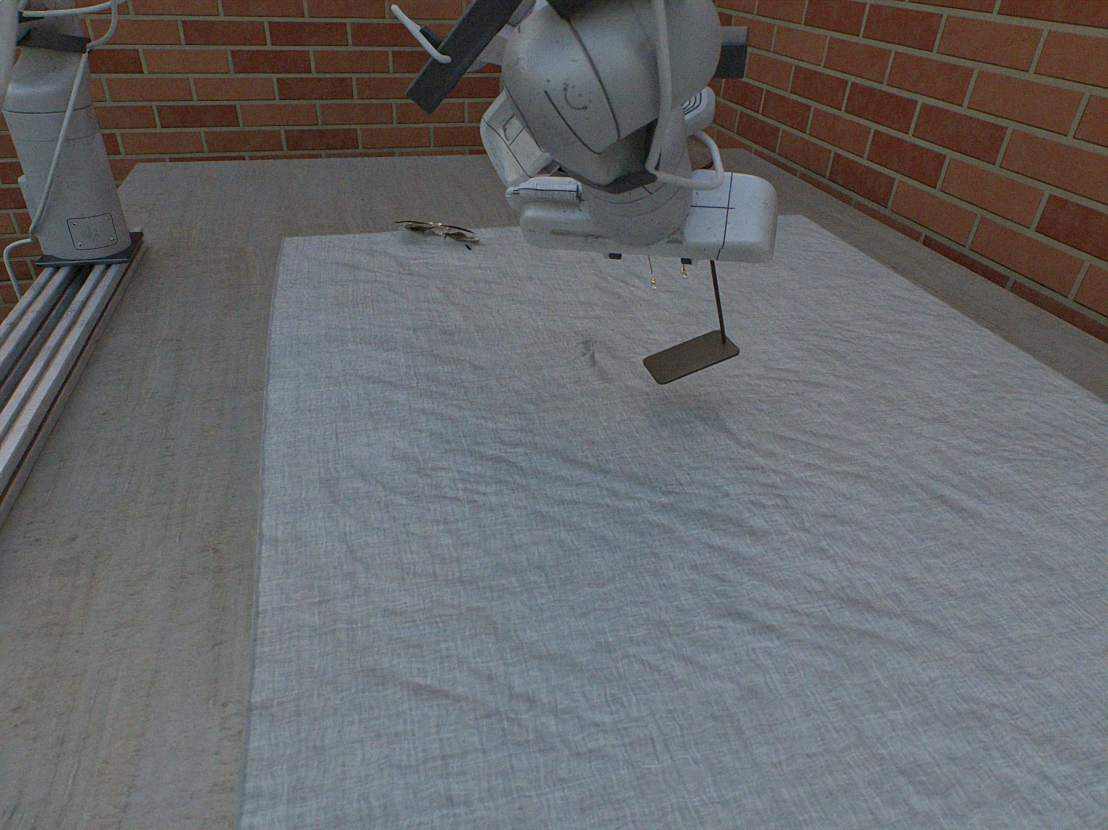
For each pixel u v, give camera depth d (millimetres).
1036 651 510
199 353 814
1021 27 1066
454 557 565
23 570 538
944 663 498
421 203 1282
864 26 1370
